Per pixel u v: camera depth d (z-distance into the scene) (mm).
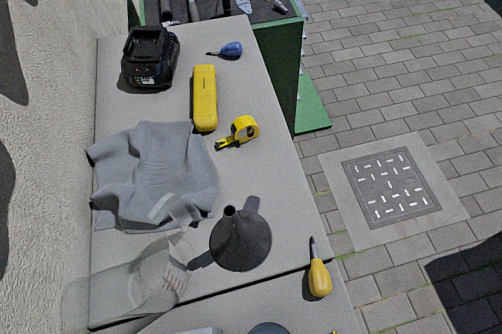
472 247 1357
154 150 607
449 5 2269
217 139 625
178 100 678
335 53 1992
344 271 1300
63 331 402
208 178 576
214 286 483
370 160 1580
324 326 456
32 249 381
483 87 1850
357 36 2081
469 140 1651
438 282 1281
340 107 1761
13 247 352
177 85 700
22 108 426
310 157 1587
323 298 475
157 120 649
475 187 1508
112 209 539
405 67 1932
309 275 474
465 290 1266
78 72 630
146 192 561
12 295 335
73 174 518
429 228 1399
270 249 512
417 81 1871
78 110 591
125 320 469
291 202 556
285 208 550
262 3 961
